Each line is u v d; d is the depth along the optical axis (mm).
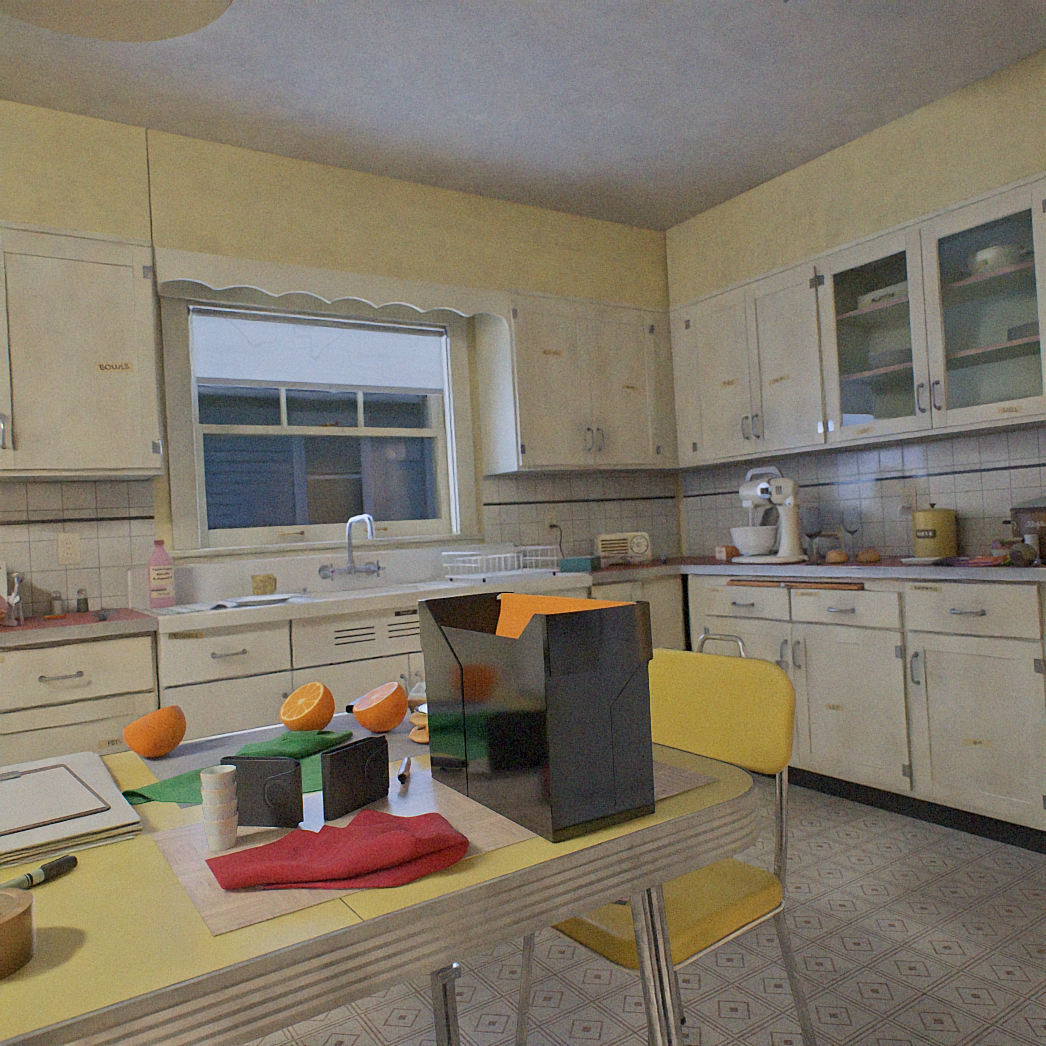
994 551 2773
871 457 3631
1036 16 2542
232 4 2267
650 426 4123
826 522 3838
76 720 2424
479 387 3942
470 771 1105
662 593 3741
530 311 3750
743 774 1149
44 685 2383
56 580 2946
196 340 3263
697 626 3731
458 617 1246
